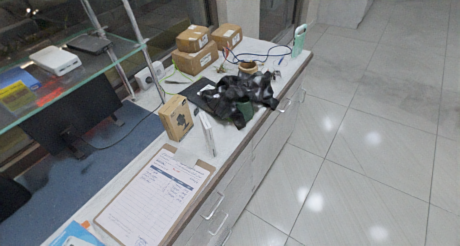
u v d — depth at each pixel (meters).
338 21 2.797
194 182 0.715
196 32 1.068
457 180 1.378
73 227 0.593
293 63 1.123
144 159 0.797
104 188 0.732
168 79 1.119
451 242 1.161
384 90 1.974
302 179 1.468
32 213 0.693
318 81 2.134
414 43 2.437
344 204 1.336
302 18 2.628
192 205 0.668
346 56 2.378
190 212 0.654
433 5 3.019
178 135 0.810
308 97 1.995
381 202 1.326
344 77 2.140
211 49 1.129
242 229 1.289
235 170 0.906
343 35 2.679
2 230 0.664
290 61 1.137
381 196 1.350
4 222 0.681
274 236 1.250
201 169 0.746
